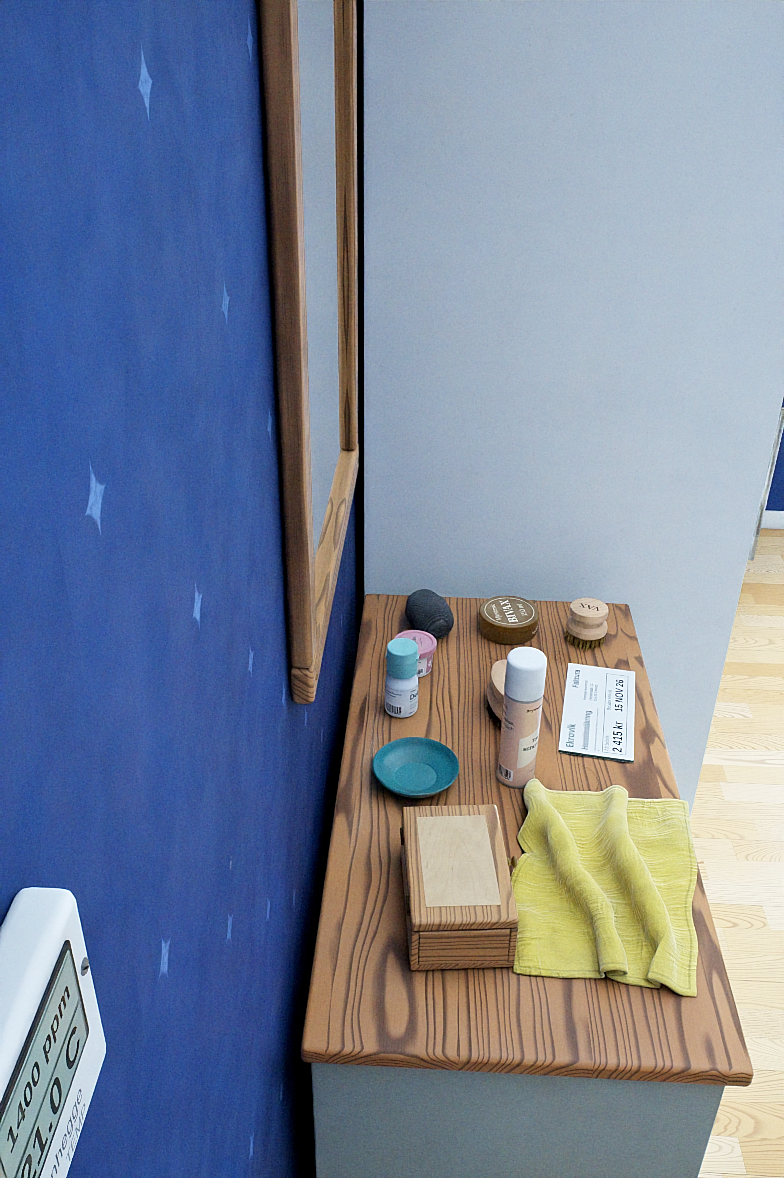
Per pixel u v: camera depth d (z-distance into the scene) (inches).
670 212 56.80
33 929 12.55
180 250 20.23
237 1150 31.00
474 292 59.62
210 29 22.03
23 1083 11.42
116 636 17.05
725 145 54.91
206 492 23.36
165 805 20.72
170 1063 22.00
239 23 25.00
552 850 47.21
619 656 62.34
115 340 16.40
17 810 13.16
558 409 63.03
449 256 58.64
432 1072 40.88
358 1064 39.96
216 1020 26.93
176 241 19.90
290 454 33.42
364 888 46.56
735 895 90.43
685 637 71.11
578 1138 42.68
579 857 48.08
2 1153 10.90
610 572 68.76
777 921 88.04
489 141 55.40
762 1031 78.96
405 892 44.90
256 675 31.14
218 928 26.72
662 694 73.71
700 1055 39.69
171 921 21.60
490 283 59.30
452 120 54.96
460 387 62.63
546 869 47.34
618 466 64.78
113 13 15.69
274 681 34.86
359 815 50.51
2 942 12.39
